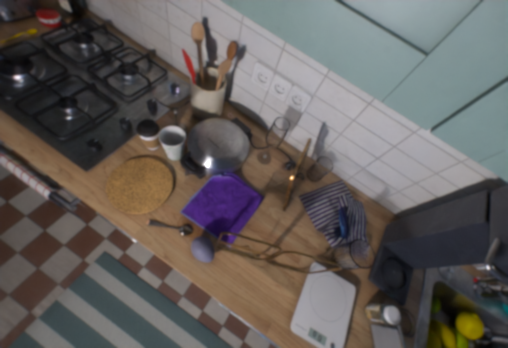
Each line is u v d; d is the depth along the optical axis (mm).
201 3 697
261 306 634
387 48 252
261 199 773
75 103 749
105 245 1373
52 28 911
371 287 739
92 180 678
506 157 266
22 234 1297
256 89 826
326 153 869
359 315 689
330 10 255
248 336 1339
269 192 809
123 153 741
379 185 842
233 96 917
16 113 709
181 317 1297
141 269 1362
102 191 670
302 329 615
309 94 719
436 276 817
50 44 845
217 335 1301
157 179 719
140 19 885
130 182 693
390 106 295
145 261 1386
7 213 1325
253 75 775
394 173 768
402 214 887
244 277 658
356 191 911
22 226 1314
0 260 1220
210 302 1371
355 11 246
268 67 731
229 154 732
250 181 811
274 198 803
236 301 624
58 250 1304
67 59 852
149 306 1284
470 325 817
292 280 687
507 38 200
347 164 852
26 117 711
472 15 201
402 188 796
